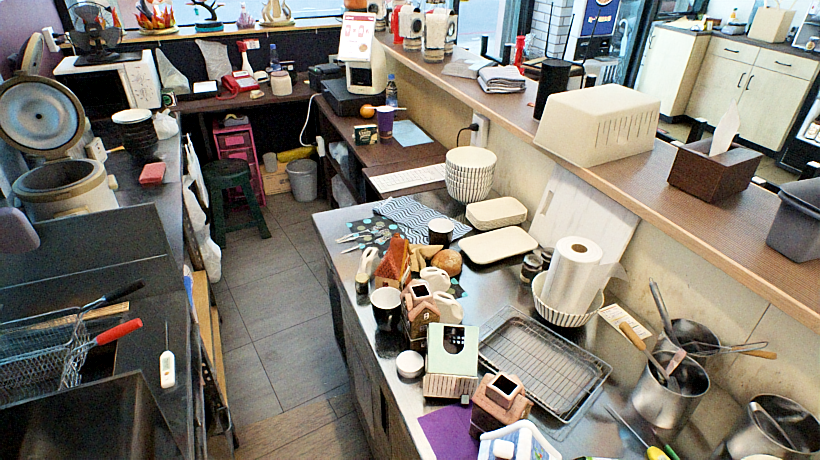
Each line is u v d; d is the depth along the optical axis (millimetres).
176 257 1496
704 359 1022
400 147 2233
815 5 3589
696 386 1008
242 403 1966
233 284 2608
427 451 956
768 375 986
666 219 1112
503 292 1369
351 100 2533
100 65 2441
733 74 4192
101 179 1515
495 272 1447
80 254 1196
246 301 2493
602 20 3688
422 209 1755
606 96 1401
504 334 1226
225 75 2957
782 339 943
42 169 1539
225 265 2750
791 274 939
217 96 2833
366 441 1828
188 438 974
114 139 2296
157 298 1333
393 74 2455
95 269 1229
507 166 1779
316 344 2246
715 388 1088
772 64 3870
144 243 1248
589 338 1220
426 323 1124
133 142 2023
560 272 1154
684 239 1069
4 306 1191
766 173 3842
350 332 1517
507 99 1850
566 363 1149
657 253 1200
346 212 1735
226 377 2077
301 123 3529
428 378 1029
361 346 1379
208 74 3052
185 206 1991
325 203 3359
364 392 1502
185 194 2149
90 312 1272
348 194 2960
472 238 1561
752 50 3994
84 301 1270
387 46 2613
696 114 4617
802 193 987
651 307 1257
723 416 1025
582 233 1394
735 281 1014
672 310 1193
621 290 1351
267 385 2044
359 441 1828
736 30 4166
